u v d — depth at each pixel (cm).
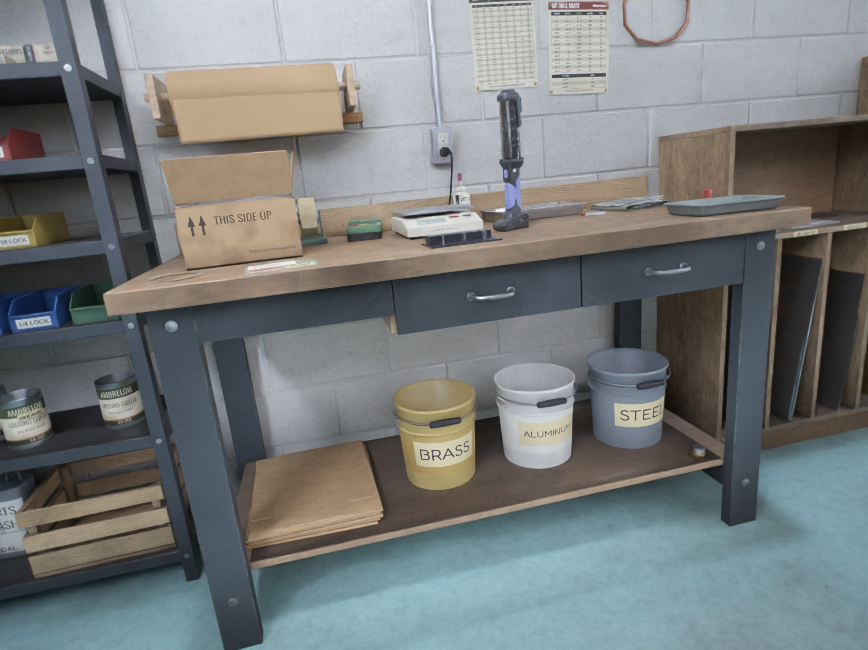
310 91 148.4
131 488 180.0
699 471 185.3
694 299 186.6
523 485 151.4
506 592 140.2
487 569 149.0
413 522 139.6
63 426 156.1
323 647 128.7
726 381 196.3
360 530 138.4
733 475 152.3
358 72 165.9
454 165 178.9
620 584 139.2
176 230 162.8
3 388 151.6
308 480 157.3
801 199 210.8
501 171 182.9
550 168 186.4
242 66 158.9
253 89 145.0
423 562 154.1
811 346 188.7
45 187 154.6
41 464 139.4
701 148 173.0
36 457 138.7
